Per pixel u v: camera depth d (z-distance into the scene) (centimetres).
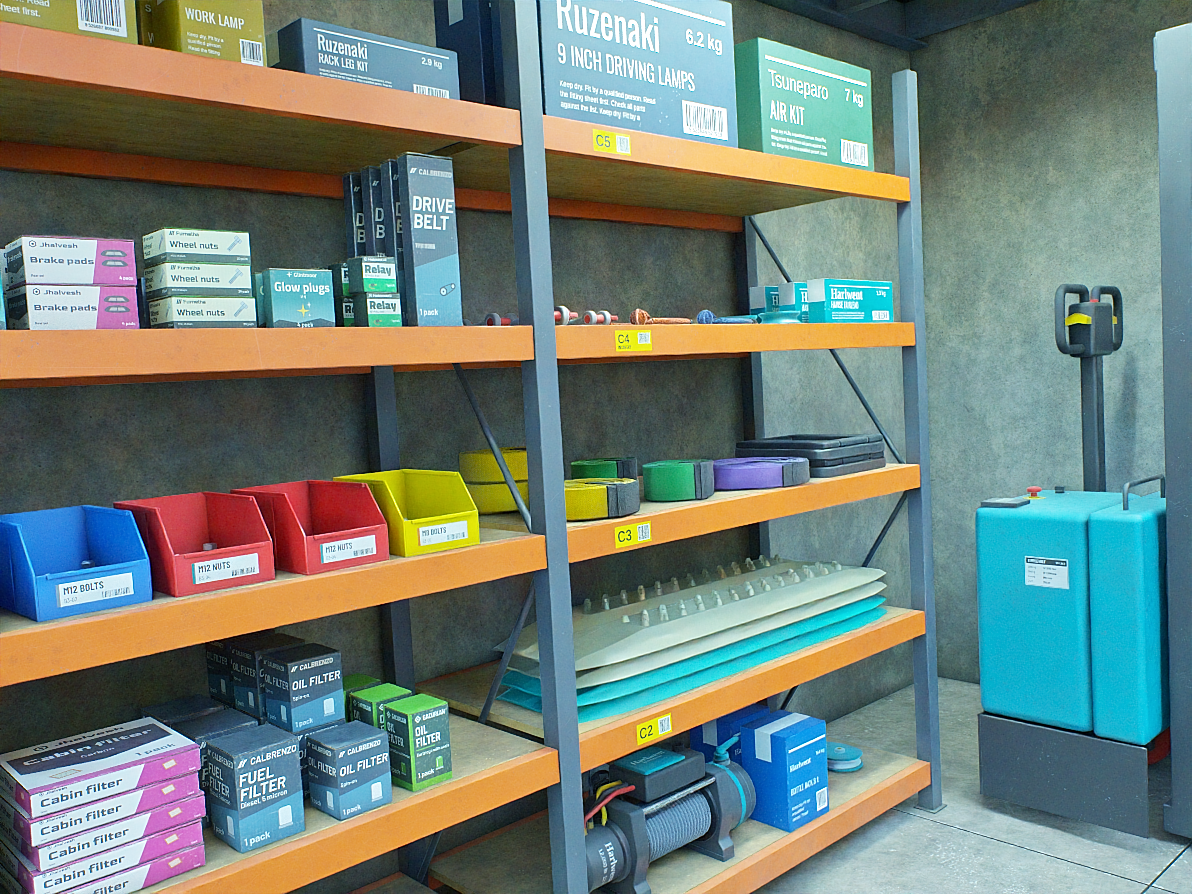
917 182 274.9
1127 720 252.7
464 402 252.2
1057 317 293.2
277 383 219.1
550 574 188.6
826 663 249.1
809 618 253.7
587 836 212.4
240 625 149.1
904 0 381.6
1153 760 303.0
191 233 147.4
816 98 250.1
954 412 389.9
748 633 235.9
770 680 234.1
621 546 201.4
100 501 195.1
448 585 173.7
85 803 140.0
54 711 190.0
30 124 168.3
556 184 245.2
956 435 390.1
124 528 150.6
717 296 316.3
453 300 177.9
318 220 225.2
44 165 182.2
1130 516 248.7
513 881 228.5
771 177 232.6
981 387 381.3
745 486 238.8
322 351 157.5
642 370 294.3
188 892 144.3
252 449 215.4
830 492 249.5
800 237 345.0
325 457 226.9
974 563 389.2
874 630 263.5
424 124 169.6
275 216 218.4
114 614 138.5
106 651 136.6
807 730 248.7
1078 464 358.0
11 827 141.9
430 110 170.4
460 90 212.4
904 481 272.6
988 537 274.7
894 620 272.1
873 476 262.4
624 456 289.7
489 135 178.7
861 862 257.3
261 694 181.4
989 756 279.9
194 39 148.3
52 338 131.7
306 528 185.2
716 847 232.9
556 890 194.8
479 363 247.2
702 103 223.1
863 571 271.4
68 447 191.2
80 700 193.0
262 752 156.3
